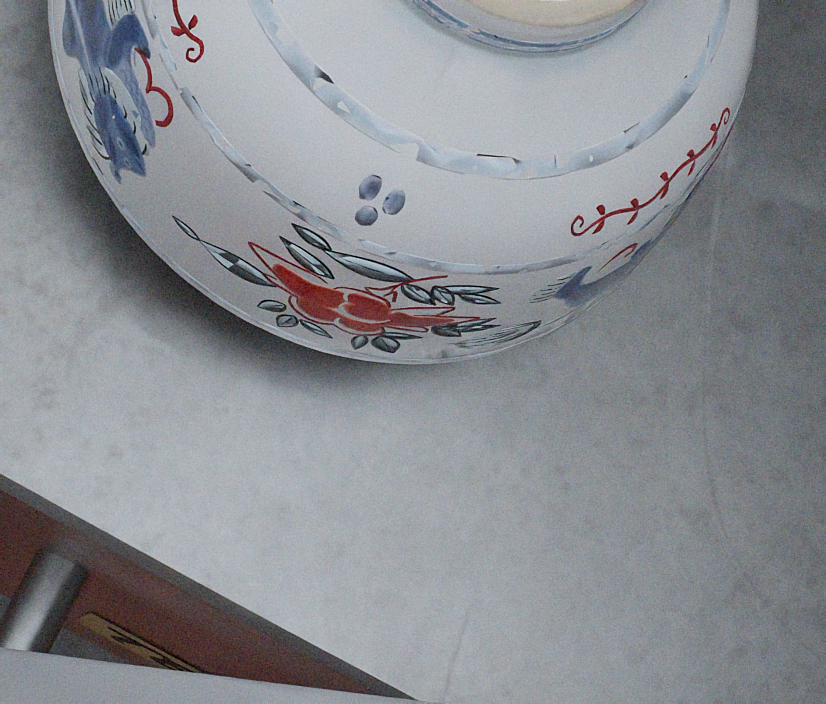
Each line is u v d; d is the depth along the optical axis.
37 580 0.419
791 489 0.386
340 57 0.296
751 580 0.378
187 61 0.302
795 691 0.374
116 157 0.324
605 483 0.374
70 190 0.356
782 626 0.377
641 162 0.313
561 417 0.374
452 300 0.318
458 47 0.296
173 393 0.352
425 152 0.299
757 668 0.373
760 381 0.390
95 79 0.321
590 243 0.316
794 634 0.378
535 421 0.372
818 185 0.406
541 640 0.361
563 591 0.365
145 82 0.309
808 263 0.400
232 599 0.346
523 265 0.313
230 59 0.299
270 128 0.299
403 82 0.297
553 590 0.365
